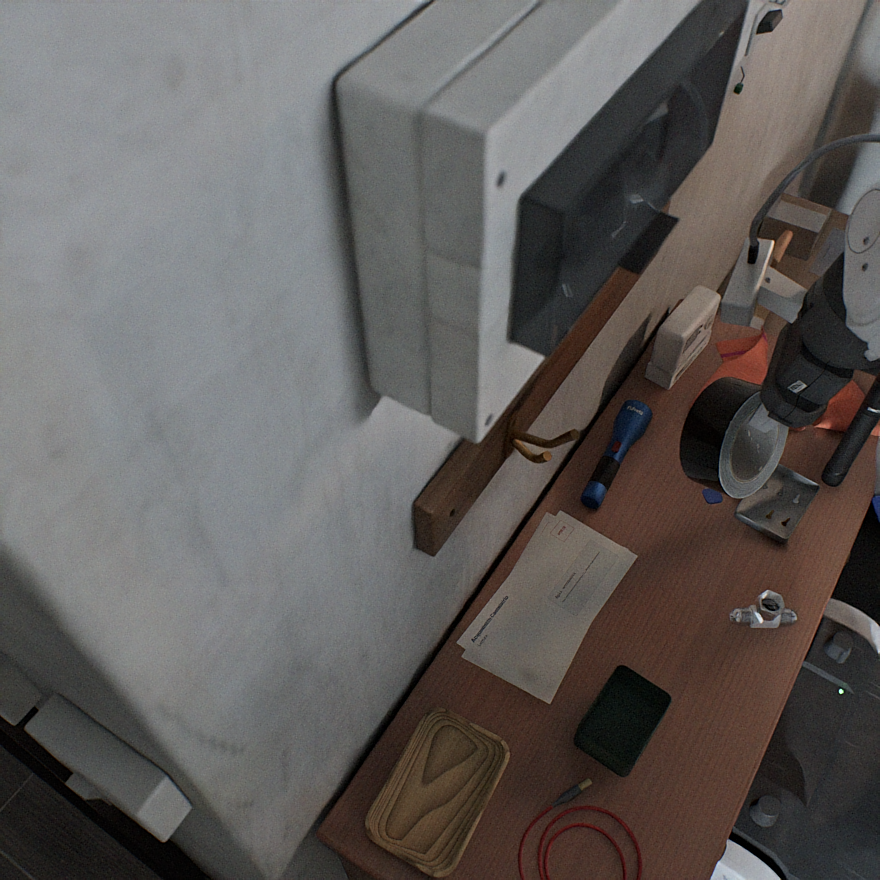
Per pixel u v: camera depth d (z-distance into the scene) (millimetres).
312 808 889
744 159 1340
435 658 1011
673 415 1215
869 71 2021
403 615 861
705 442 878
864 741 1624
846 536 1098
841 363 768
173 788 667
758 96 1240
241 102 365
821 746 1597
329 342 515
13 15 264
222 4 333
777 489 1140
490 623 1033
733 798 915
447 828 896
